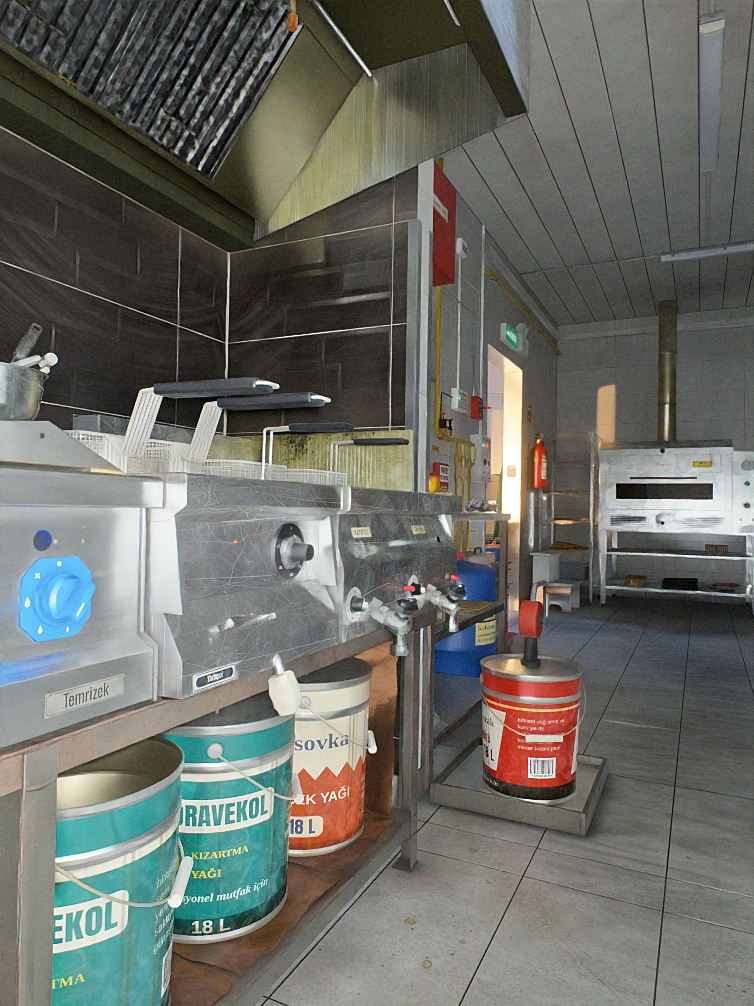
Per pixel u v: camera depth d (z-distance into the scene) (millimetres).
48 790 706
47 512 725
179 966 1063
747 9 2726
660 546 6867
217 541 941
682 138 3668
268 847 1174
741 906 1478
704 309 6697
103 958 836
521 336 5622
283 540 1079
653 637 4707
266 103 1876
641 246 5164
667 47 2957
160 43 1573
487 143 3752
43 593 706
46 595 704
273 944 1121
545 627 5039
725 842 1766
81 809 815
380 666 1662
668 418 6393
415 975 1240
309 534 1162
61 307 1669
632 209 4534
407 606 1261
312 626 1101
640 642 4514
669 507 5895
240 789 1132
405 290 1975
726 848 1735
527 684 1888
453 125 1910
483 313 4792
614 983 1228
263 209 2128
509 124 3564
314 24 1811
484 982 1225
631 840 1768
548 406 6971
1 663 676
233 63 1729
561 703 1896
